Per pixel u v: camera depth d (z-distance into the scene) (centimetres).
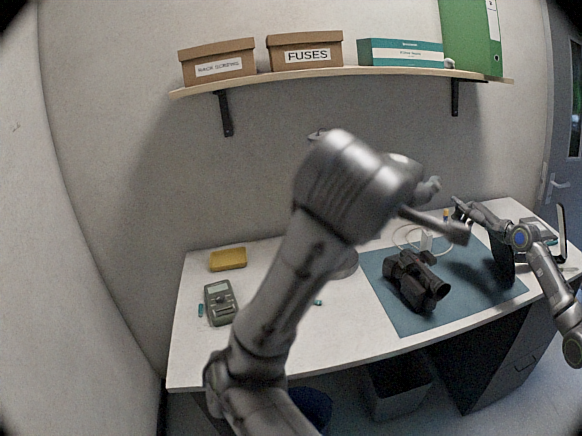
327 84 99.5
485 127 114.5
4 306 55.6
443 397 138.1
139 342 142.9
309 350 74.8
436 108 108.2
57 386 69.1
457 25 81.7
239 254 113.9
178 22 80.8
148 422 123.6
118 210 108.9
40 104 79.3
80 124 90.2
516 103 110.1
